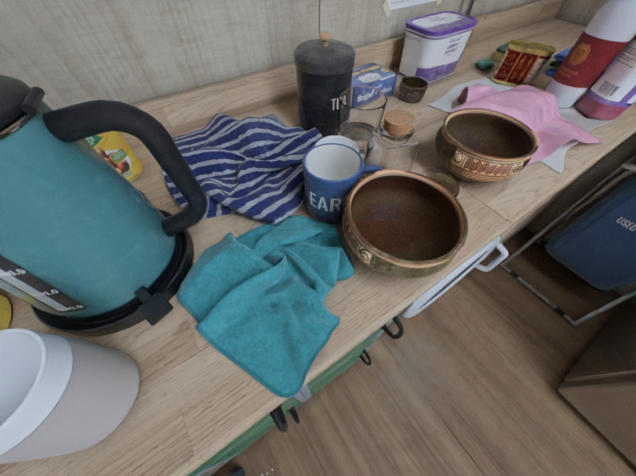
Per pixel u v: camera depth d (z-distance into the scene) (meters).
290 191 0.395
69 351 0.191
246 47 0.504
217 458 0.553
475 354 1.106
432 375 1.057
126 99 0.453
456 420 0.968
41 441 0.173
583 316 1.154
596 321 1.197
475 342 1.136
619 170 1.003
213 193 0.372
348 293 0.322
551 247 1.158
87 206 0.214
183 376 0.266
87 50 0.387
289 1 0.491
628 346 0.907
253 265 0.318
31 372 0.214
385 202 0.378
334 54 0.415
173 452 0.230
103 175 0.231
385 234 0.367
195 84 0.498
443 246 0.328
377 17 0.618
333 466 0.887
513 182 0.448
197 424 0.242
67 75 0.393
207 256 0.333
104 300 0.260
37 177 0.181
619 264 0.960
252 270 0.320
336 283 0.330
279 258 0.331
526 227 1.516
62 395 0.177
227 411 0.248
